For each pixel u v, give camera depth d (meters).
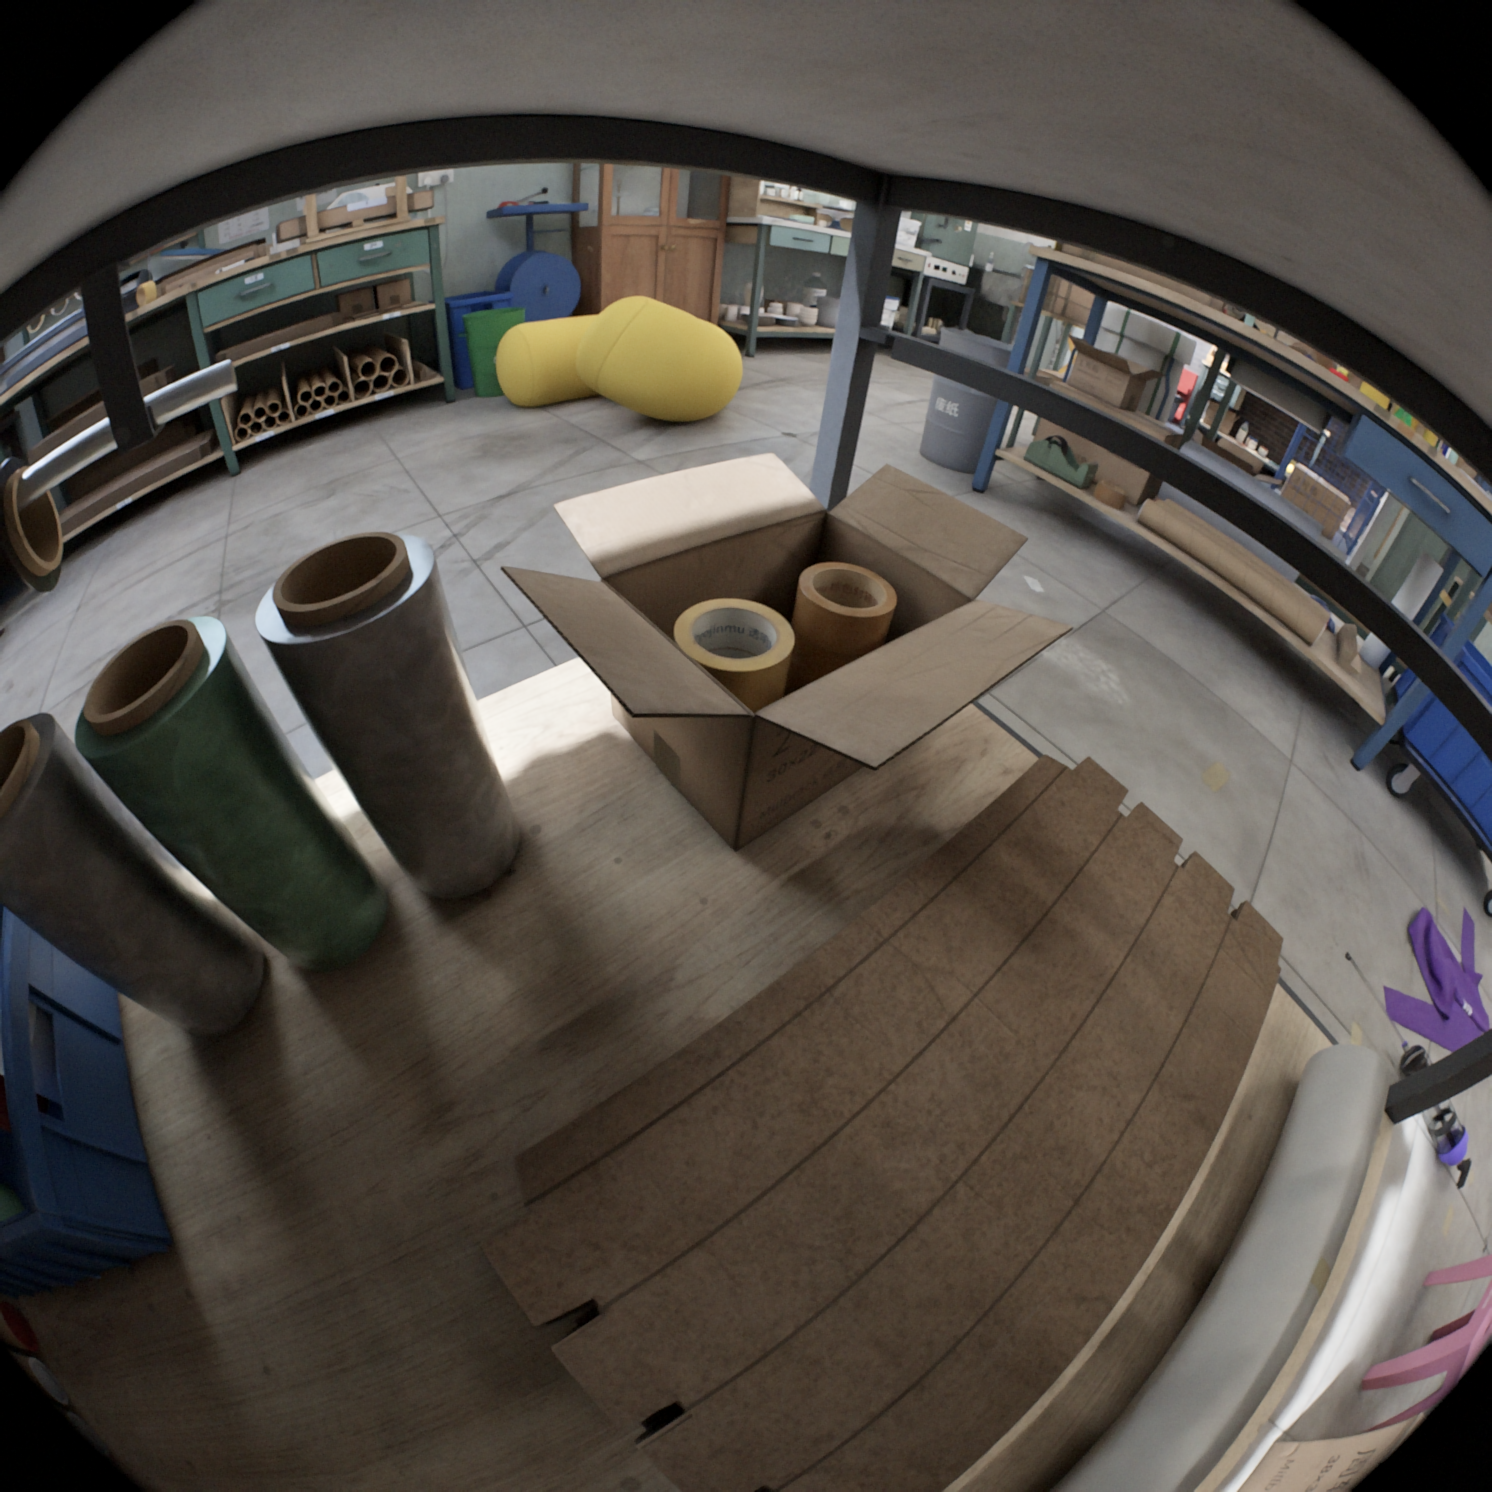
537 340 1.667
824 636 0.566
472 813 0.411
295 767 0.322
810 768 0.523
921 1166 0.275
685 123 0.296
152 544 1.207
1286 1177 0.278
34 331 0.619
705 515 0.569
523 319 1.861
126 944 0.239
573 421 1.778
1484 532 0.500
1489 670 0.752
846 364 0.608
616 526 0.527
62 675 0.802
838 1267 0.237
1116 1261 0.228
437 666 0.323
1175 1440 0.135
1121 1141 0.280
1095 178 0.224
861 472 1.632
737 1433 0.171
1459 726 0.733
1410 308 0.103
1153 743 0.950
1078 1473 0.157
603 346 1.450
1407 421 0.585
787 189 2.514
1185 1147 0.273
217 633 0.251
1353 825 0.873
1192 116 0.084
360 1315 0.239
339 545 0.301
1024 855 0.424
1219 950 0.374
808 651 0.591
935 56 0.121
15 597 0.179
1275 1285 0.199
